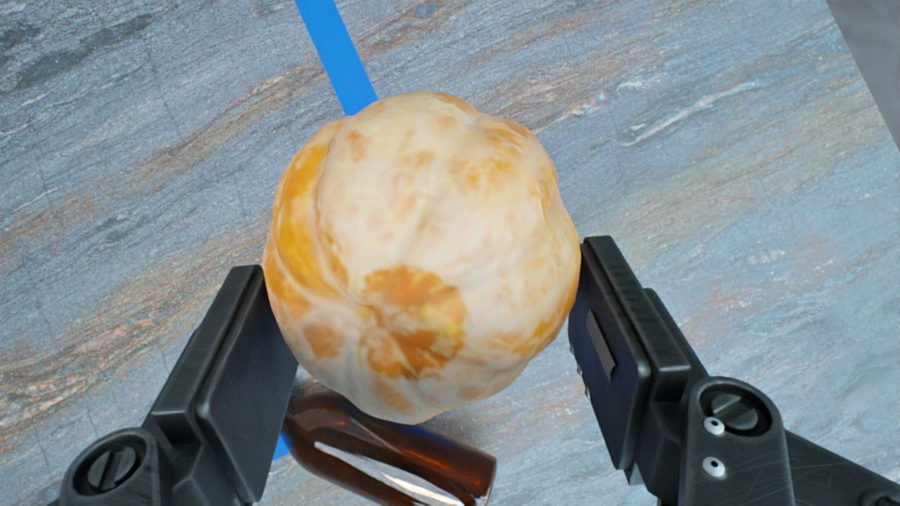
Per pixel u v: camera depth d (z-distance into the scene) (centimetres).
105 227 38.9
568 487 39.2
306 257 8.2
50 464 38.1
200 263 39.0
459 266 7.5
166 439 7.7
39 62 39.2
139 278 38.8
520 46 40.4
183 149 39.3
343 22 40.0
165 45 39.6
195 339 8.4
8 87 39.1
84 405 38.3
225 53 39.7
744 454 6.3
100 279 38.7
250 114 39.6
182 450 7.5
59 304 38.5
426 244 7.5
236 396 8.4
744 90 40.9
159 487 6.4
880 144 41.1
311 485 38.6
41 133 39.0
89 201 38.9
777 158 40.8
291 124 39.6
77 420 38.3
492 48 40.4
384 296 8.0
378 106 8.7
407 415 9.0
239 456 8.3
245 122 39.5
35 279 38.6
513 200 7.9
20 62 39.2
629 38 40.8
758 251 40.4
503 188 7.9
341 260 7.7
